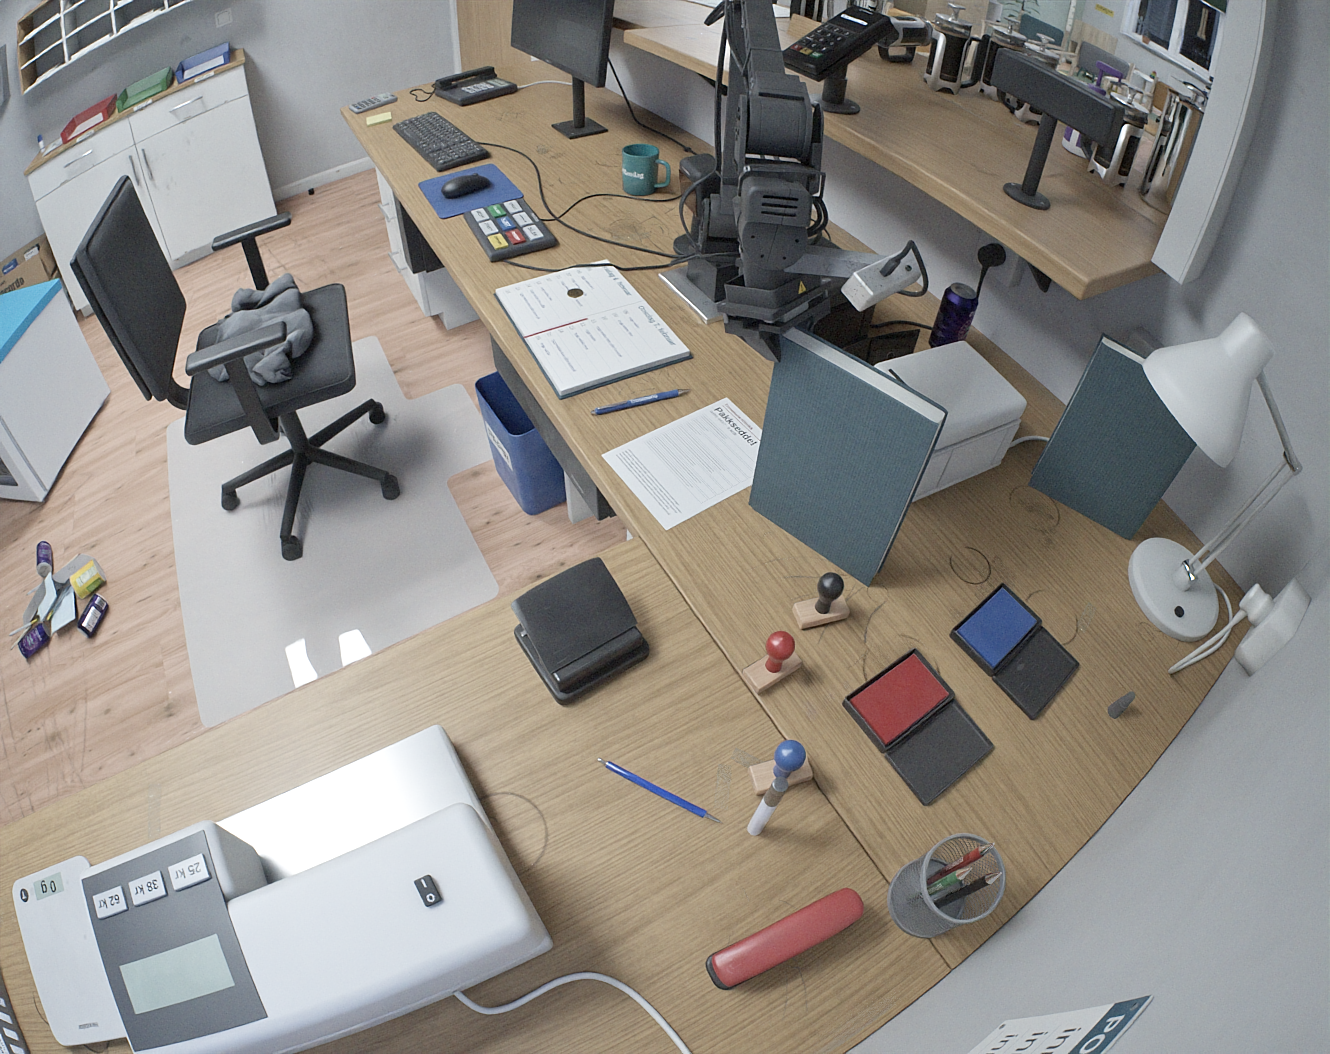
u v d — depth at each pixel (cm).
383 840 49.0
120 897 41.6
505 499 185.8
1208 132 55.8
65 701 139.6
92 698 141.4
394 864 47.7
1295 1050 7.6
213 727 141.5
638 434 96.8
